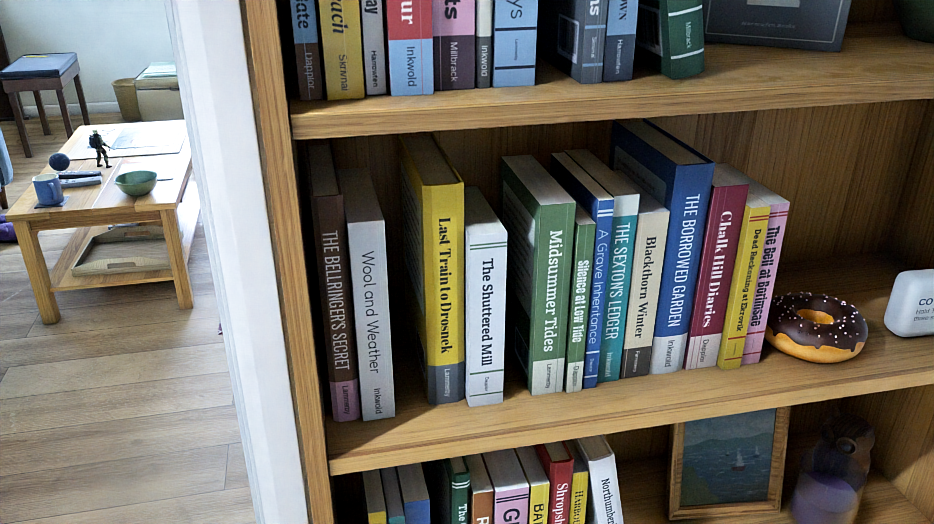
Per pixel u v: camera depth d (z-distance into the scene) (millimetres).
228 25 705
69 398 2361
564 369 709
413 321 752
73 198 2681
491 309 649
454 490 736
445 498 791
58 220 2609
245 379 890
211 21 701
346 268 609
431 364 677
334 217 585
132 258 2810
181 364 2529
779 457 948
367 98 531
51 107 5261
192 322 2774
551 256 643
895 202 960
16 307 2873
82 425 2243
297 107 509
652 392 714
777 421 936
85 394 2380
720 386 723
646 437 1051
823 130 886
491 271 632
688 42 568
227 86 730
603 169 697
